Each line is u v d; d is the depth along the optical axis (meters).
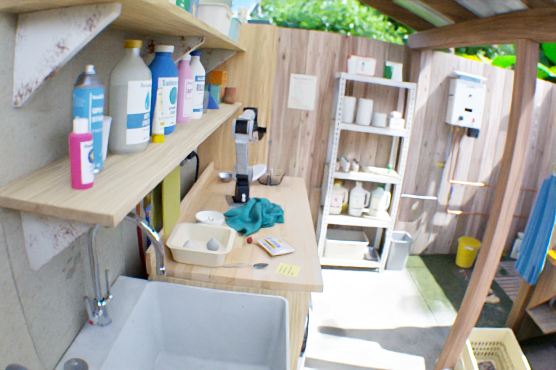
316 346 2.169
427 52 2.969
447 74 3.012
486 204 3.323
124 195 0.598
